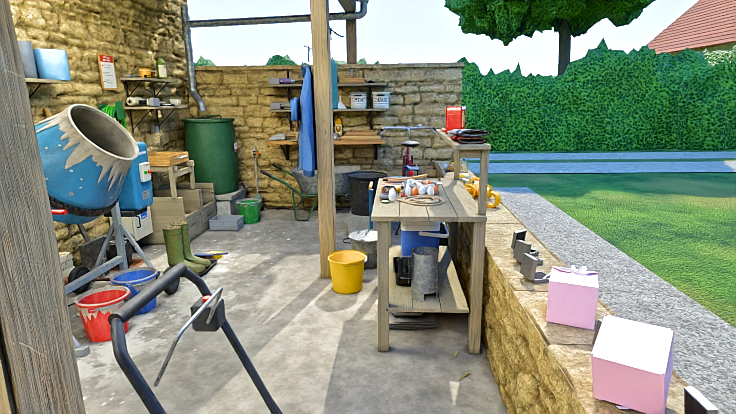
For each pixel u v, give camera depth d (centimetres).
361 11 517.1
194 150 512.8
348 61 543.9
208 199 514.7
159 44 498.8
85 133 291.4
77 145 249.9
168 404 214.5
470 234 303.0
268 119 563.9
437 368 239.0
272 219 534.3
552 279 158.7
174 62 533.1
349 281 326.2
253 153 547.2
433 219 233.2
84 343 269.1
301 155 340.7
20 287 58.5
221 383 229.0
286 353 254.6
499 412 205.9
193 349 260.3
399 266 259.0
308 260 398.7
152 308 309.2
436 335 271.7
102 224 402.6
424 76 542.4
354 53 541.4
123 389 226.2
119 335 82.9
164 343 266.6
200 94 563.3
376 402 212.9
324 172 338.9
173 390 224.5
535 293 184.8
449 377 231.3
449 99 546.2
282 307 310.1
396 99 550.1
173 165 467.9
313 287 342.0
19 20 318.0
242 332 277.8
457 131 237.1
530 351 170.6
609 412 116.1
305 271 373.6
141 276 319.5
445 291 268.6
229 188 534.2
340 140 517.6
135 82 452.1
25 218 59.2
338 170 563.1
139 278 319.4
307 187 520.5
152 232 445.7
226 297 326.7
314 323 287.4
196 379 232.8
